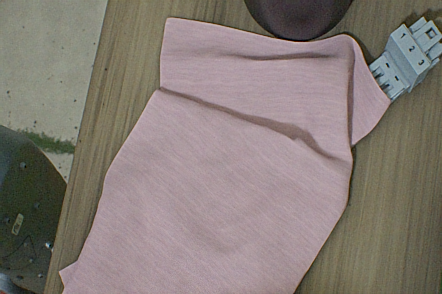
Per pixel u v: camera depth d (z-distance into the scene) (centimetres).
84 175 68.4
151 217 67.2
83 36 160.3
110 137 69.1
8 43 160.0
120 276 66.2
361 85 68.9
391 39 67.6
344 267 67.0
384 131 69.2
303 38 70.1
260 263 65.8
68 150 155.8
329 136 67.5
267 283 65.9
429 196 68.2
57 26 160.7
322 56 69.2
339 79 67.6
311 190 66.8
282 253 66.2
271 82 69.3
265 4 67.2
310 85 68.2
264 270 65.8
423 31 67.5
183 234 66.4
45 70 159.0
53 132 156.6
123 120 69.3
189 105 68.4
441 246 67.4
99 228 66.3
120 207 66.7
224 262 65.7
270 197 66.7
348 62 68.3
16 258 87.7
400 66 68.5
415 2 71.4
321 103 67.8
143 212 67.2
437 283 66.8
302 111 68.9
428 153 68.9
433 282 66.8
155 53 70.5
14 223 85.0
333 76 67.7
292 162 66.9
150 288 66.4
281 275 65.9
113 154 68.8
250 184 67.1
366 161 68.7
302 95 68.8
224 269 65.8
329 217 66.6
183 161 67.8
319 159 66.5
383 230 67.6
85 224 67.6
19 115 157.3
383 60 69.0
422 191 68.2
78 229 67.6
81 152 68.8
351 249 67.3
